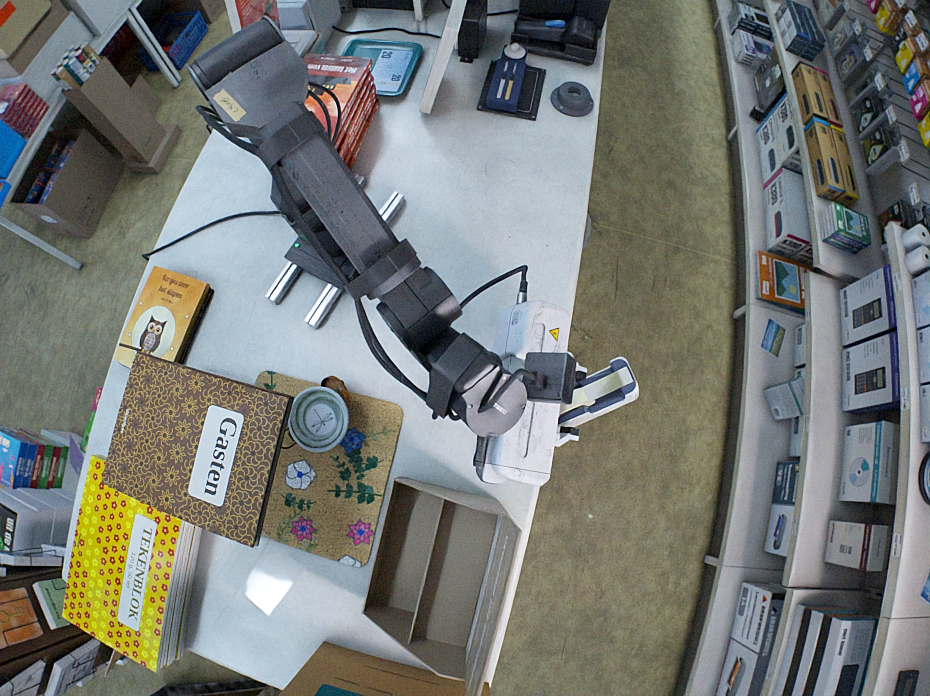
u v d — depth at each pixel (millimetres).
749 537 1401
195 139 2077
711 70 2197
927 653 626
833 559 1005
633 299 1812
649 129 2055
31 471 1256
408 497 640
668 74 2172
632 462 1641
